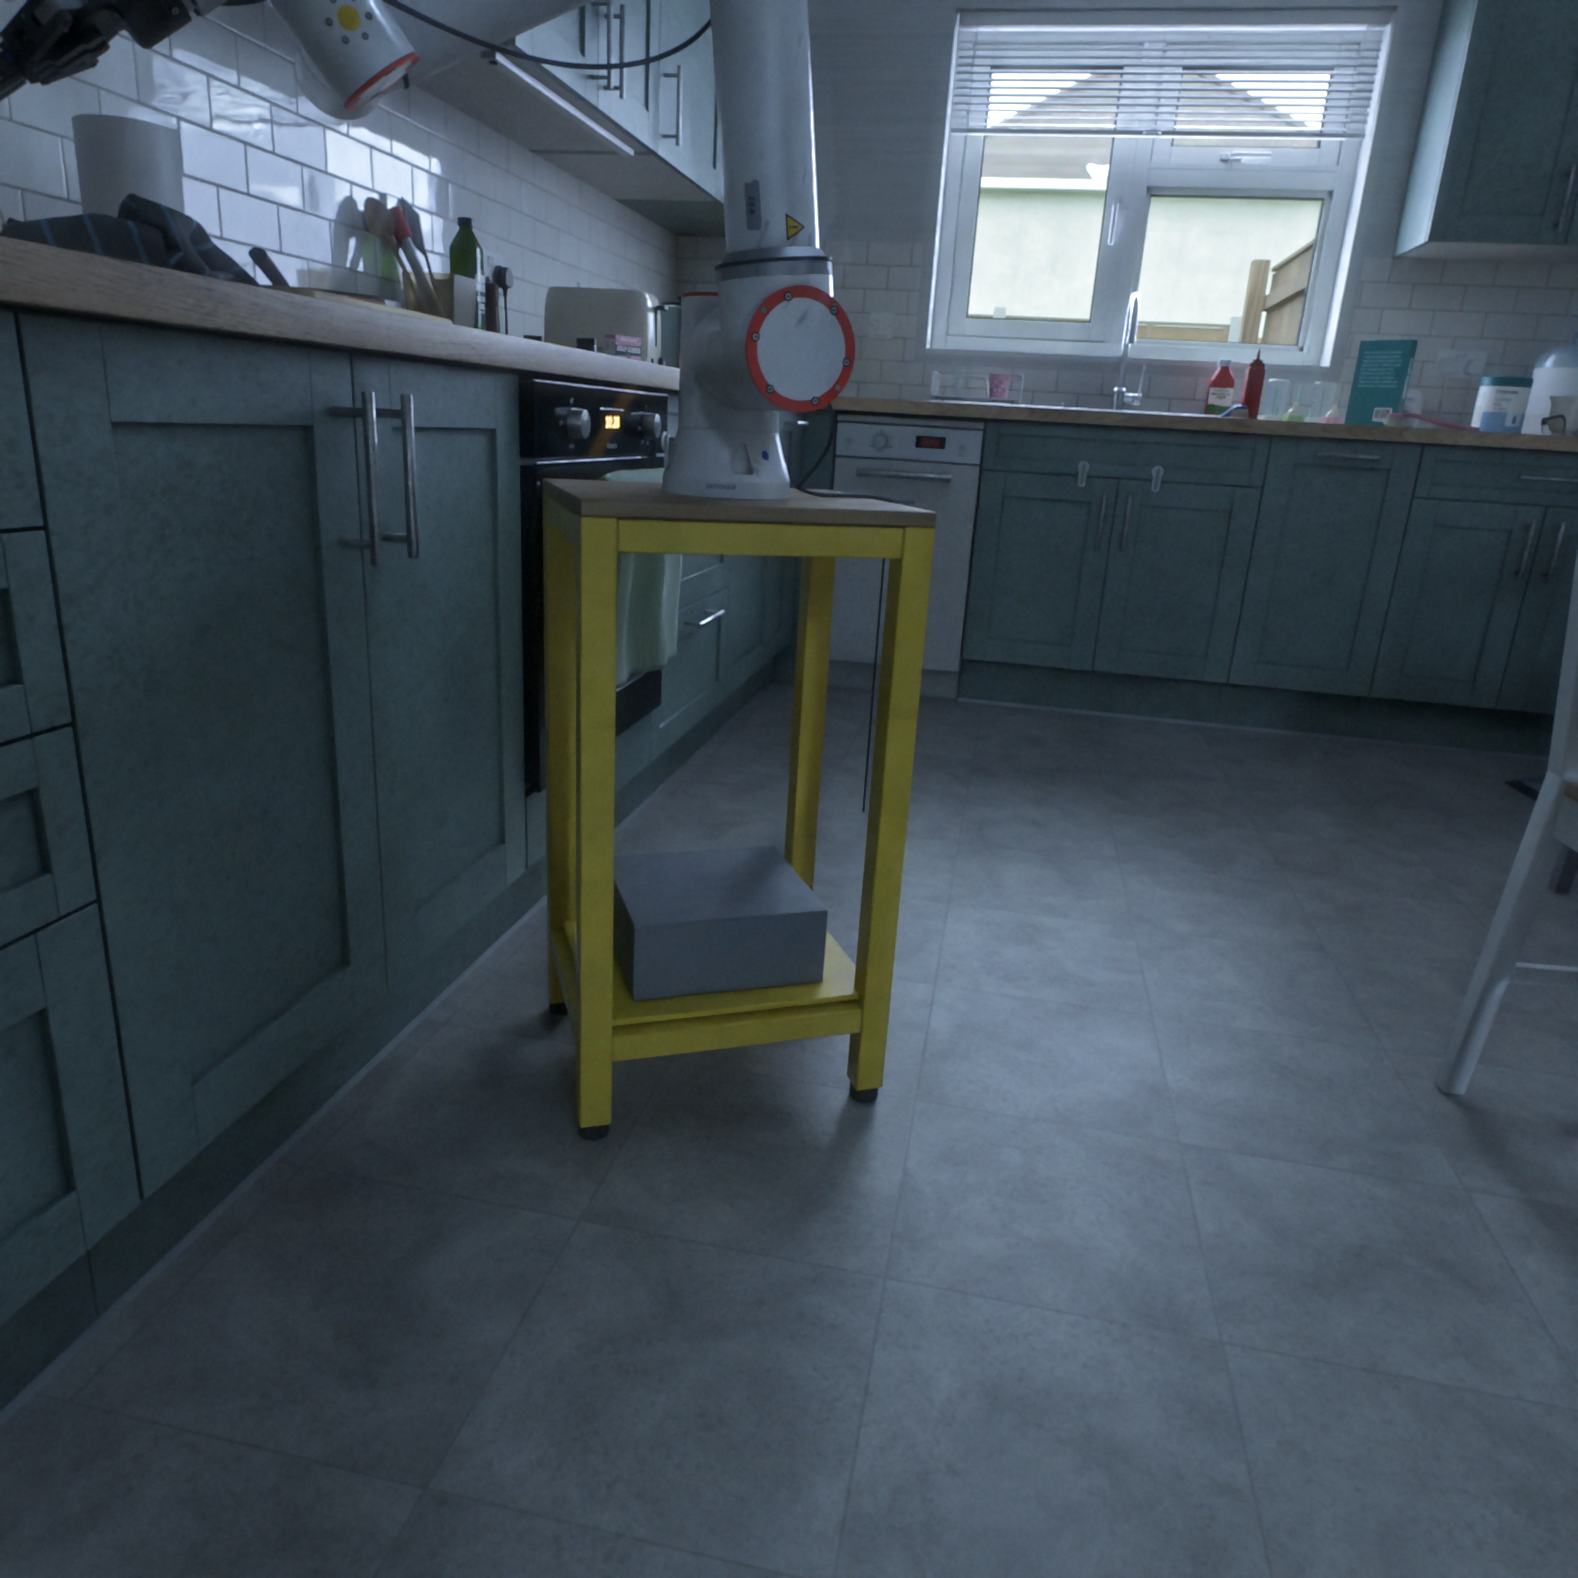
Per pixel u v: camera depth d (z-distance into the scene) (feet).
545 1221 3.950
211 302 2.928
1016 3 11.536
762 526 3.851
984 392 12.650
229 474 3.249
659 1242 3.882
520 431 5.022
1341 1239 4.097
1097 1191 4.280
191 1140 3.380
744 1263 3.809
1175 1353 3.538
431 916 4.719
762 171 3.459
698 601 8.246
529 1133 4.424
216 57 5.593
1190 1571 2.855
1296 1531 2.978
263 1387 3.225
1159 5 11.298
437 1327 3.470
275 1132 4.164
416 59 3.224
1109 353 12.750
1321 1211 4.242
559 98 7.385
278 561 3.510
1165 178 12.146
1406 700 11.082
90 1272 3.333
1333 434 10.257
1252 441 10.497
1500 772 10.447
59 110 4.755
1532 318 11.411
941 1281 3.780
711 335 3.831
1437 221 10.446
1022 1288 3.771
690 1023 4.417
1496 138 10.196
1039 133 11.934
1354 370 11.860
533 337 6.589
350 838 4.043
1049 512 11.063
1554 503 10.151
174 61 5.334
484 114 7.952
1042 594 11.303
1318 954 6.421
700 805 8.280
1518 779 10.111
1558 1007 5.959
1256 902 7.107
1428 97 10.937
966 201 12.632
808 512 3.879
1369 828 8.652
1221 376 11.875
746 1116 4.613
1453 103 10.217
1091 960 6.180
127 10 2.883
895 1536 2.900
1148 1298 3.759
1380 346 10.559
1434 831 8.672
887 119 12.078
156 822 3.085
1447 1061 5.084
